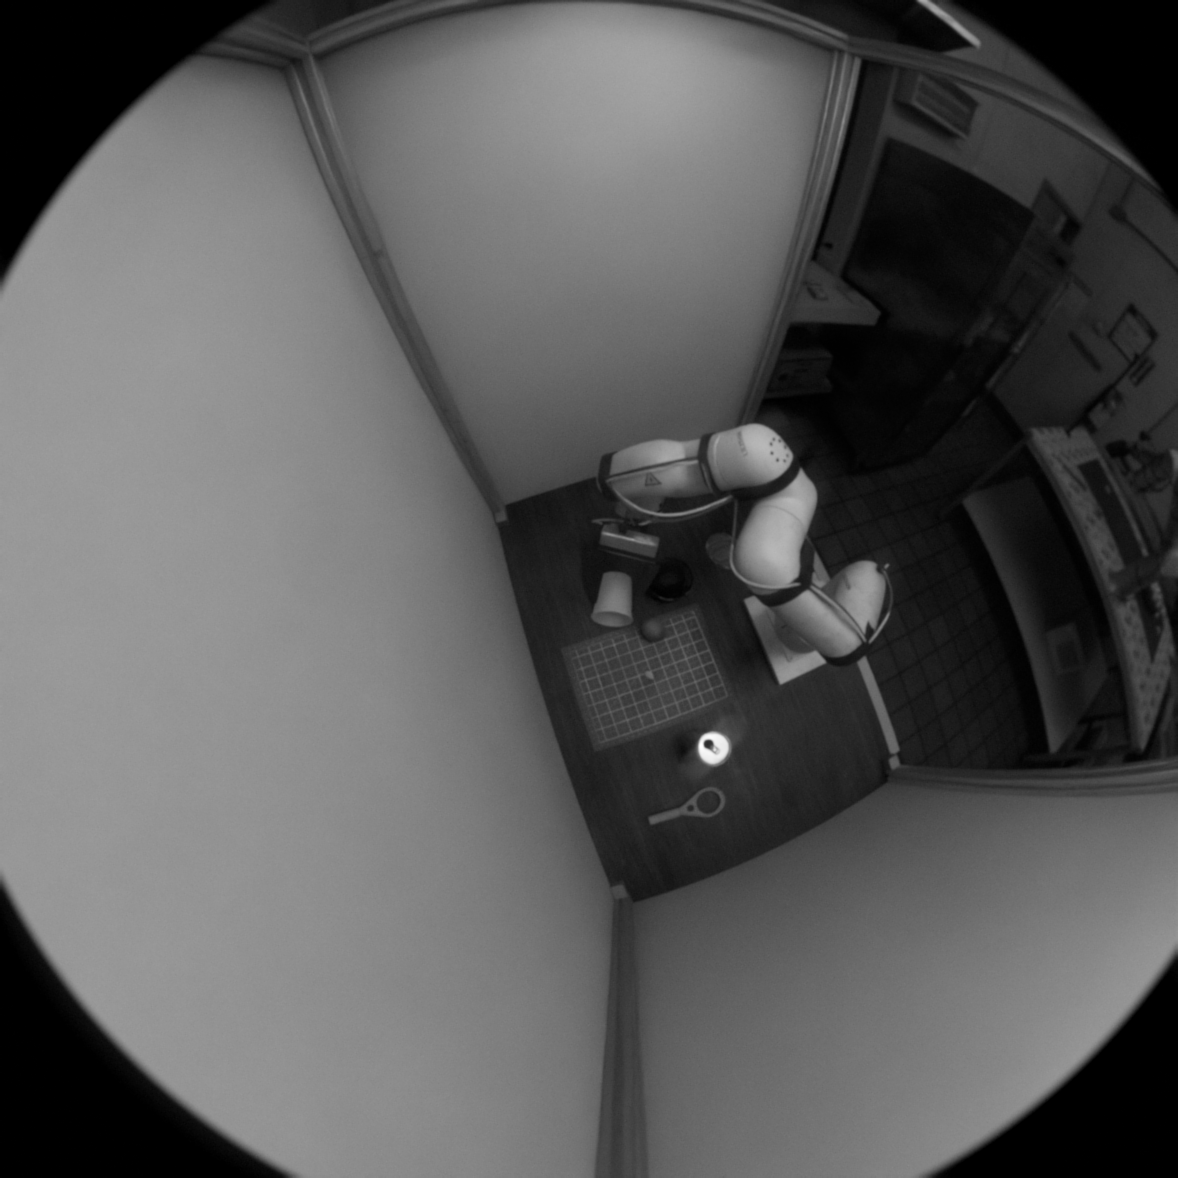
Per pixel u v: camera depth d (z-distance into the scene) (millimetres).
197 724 69
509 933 196
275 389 145
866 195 799
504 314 452
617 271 436
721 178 307
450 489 522
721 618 776
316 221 168
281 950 52
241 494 117
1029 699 1322
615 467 547
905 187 617
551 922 271
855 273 1154
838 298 1131
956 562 1657
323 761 127
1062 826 164
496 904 205
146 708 51
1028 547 1431
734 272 470
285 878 74
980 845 260
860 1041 105
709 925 418
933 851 320
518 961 181
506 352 516
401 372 396
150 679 55
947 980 114
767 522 425
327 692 149
